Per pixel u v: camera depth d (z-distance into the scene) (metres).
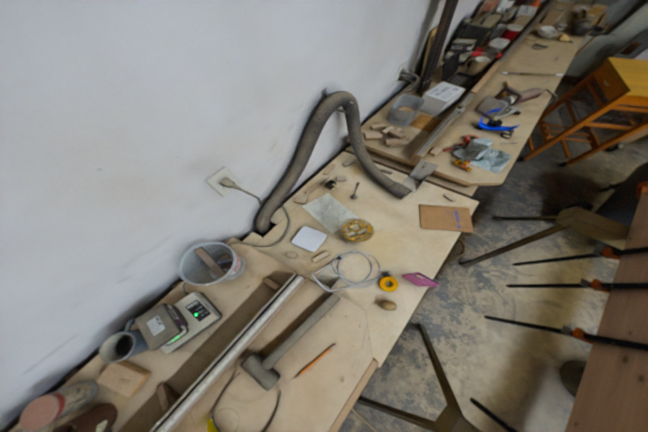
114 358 0.563
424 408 1.195
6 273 0.357
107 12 0.264
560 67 1.386
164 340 0.540
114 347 0.589
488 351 1.325
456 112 1.073
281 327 0.660
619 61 1.472
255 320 0.616
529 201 1.865
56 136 0.299
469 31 1.358
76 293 0.485
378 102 1.195
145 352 0.630
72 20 0.248
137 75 0.324
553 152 2.023
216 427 0.545
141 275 0.611
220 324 0.665
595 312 1.430
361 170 1.079
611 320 0.783
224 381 0.595
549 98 1.224
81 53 0.269
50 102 0.275
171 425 0.502
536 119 1.135
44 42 0.243
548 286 1.081
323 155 1.074
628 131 1.585
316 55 0.588
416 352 1.325
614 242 1.025
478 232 1.723
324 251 0.869
